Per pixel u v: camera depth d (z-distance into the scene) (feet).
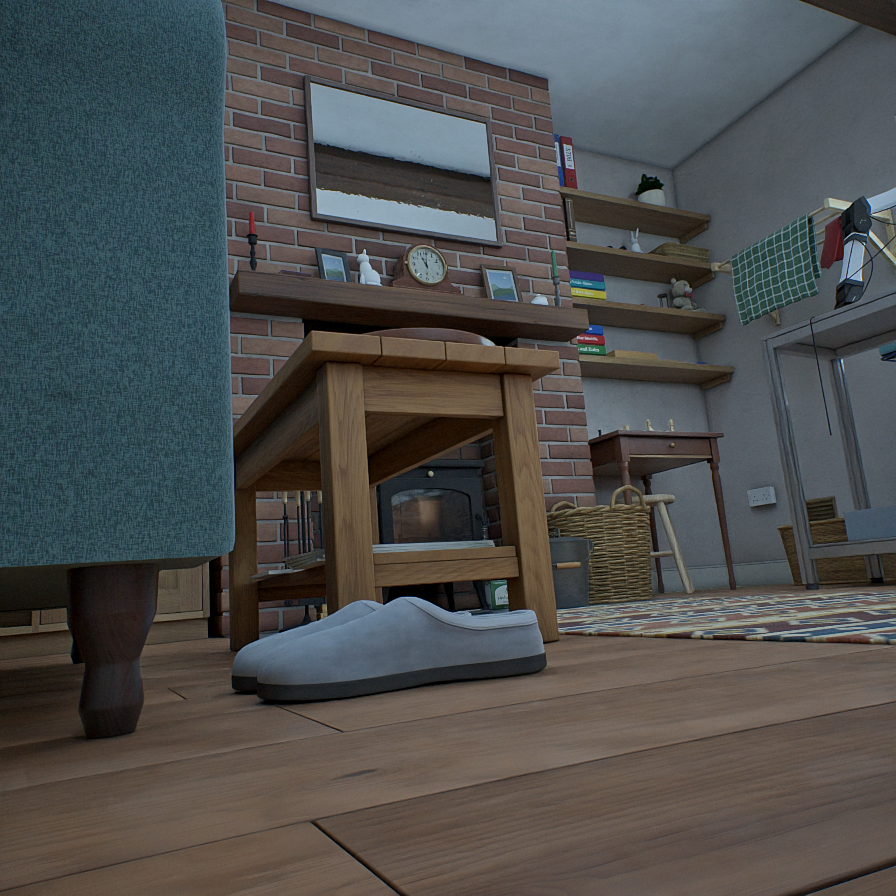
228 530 1.852
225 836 0.919
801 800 0.881
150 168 1.950
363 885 0.721
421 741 1.404
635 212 13.680
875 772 0.978
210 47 2.009
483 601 9.845
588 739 1.301
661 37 11.532
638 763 1.109
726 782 0.976
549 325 10.517
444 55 11.371
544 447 10.681
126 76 1.942
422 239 10.516
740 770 1.030
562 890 0.672
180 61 1.985
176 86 1.994
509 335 10.771
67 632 7.755
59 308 1.784
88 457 1.744
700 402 14.245
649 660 2.465
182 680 3.195
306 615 8.357
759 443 13.165
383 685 2.163
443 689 2.132
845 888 0.644
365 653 2.169
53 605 4.841
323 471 3.377
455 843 0.819
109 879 0.807
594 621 4.834
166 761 1.430
